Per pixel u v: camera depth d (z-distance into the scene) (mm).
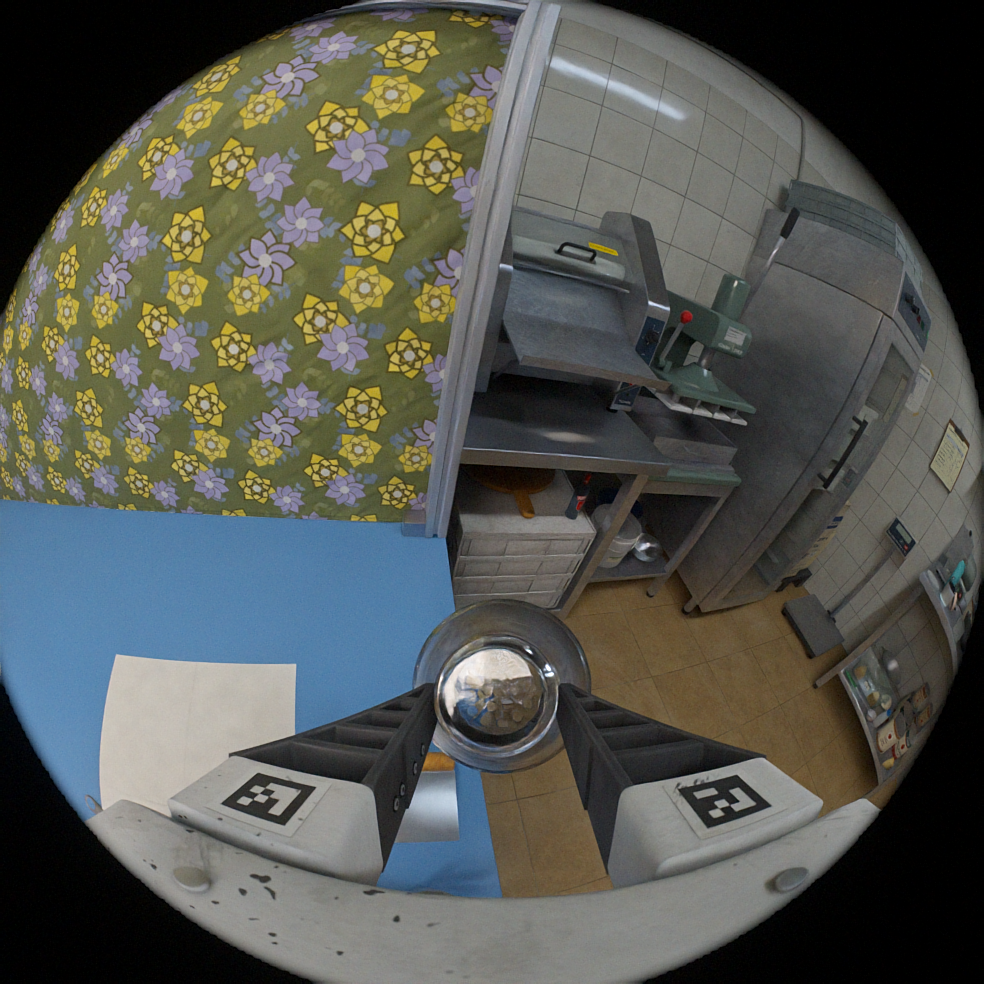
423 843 324
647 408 1410
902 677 1090
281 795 51
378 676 479
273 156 297
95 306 336
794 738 1152
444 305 469
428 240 409
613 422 1007
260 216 344
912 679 1003
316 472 609
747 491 1307
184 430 508
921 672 944
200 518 612
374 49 221
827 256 808
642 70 654
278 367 481
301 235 374
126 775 261
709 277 1226
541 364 706
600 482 1879
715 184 962
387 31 200
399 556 650
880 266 595
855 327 778
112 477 525
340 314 452
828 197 715
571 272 840
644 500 1972
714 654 1492
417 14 181
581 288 914
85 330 350
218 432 525
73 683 310
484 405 925
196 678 403
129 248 306
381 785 64
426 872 296
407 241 405
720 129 793
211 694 394
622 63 641
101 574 460
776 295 1081
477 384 910
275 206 341
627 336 912
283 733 387
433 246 415
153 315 382
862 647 1136
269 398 508
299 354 476
